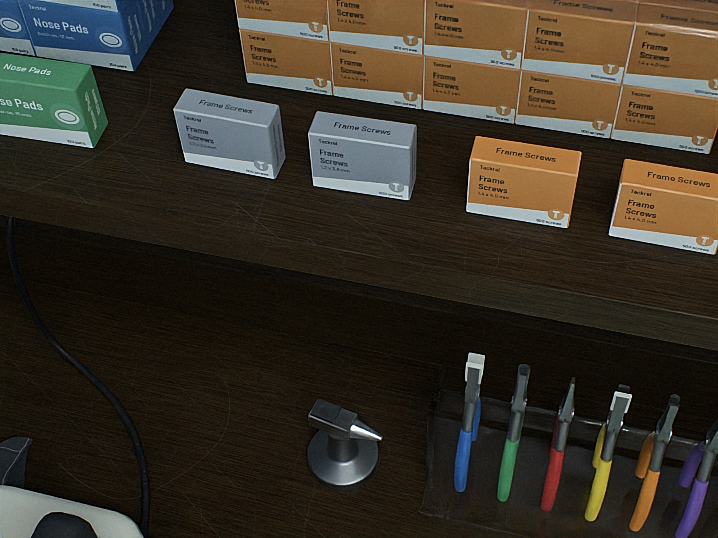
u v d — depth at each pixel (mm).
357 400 899
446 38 556
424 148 582
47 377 924
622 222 526
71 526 624
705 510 824
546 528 819
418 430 878
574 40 536
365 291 873
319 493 844
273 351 934
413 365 920
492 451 863
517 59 554
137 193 566
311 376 916
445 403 894
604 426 765
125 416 888
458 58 564
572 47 539
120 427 889
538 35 539
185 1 675
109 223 572
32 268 974
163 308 967
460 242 537
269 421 888
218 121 547
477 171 524
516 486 843
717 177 506
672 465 850
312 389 908
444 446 868
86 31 614
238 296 919
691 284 515
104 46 620
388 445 870
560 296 518
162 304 963
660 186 503
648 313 511
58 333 955
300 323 927
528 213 539
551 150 521
